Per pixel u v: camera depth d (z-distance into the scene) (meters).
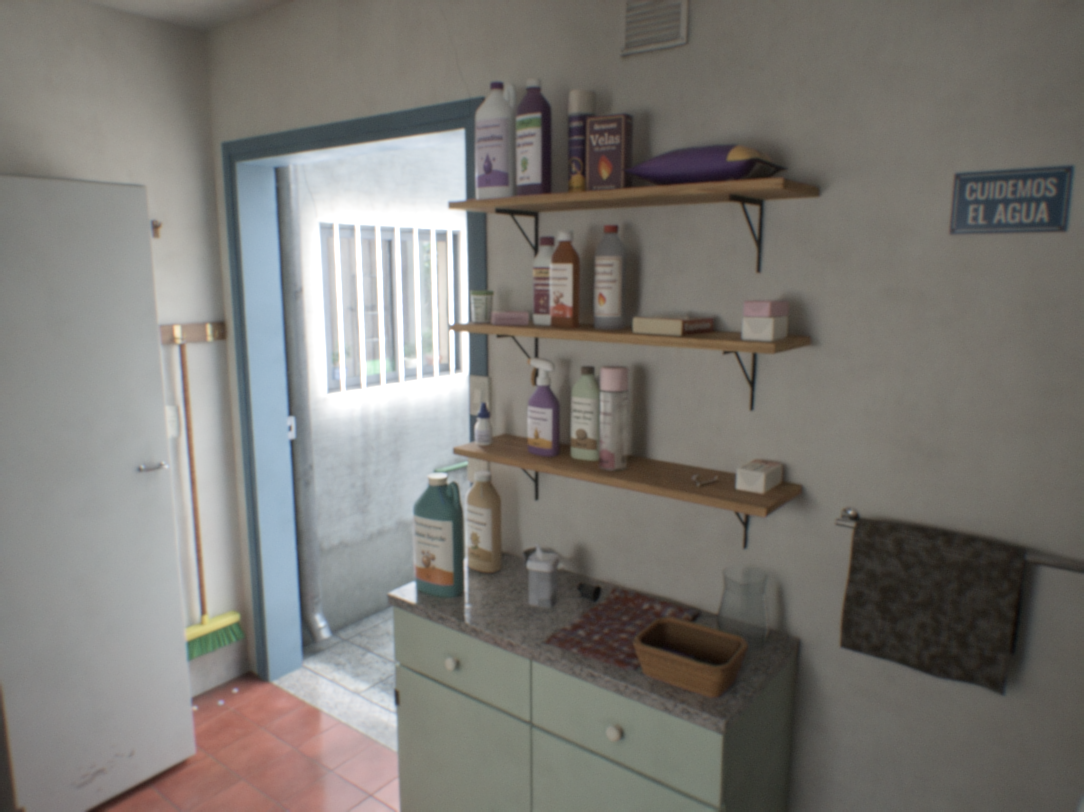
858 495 1.573
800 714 1.717
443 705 1.862
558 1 1.846
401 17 2.165
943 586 1.422
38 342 2.078
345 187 3.307
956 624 1.417
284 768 2.559
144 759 2.439
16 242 2.013
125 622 2.345
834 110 1.501
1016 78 1.315
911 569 1.458
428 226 3.719
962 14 1.350
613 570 1.977
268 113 2.595
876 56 1.443
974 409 1.423
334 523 3.450
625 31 1.738
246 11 2.542
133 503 2.327
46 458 2.123
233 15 2.582
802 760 1.729
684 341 1.534
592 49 1.808
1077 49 1.260
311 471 3.215
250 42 2.602
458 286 3.974
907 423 1.497
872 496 1.557
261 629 3.065
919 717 1.560
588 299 1.911
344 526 3.497
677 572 1.861
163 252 2.719
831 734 1.679
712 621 1.769
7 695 2.107
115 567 2.304
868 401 1.536
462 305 4.005
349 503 3.507
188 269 2.797
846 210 1.512
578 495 2.013
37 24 2.342
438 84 2.115
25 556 2.107
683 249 1.736
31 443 2.090
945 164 1.398
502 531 2.198
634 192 1.557
